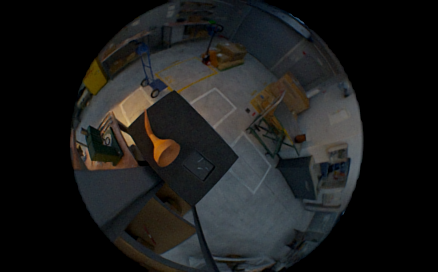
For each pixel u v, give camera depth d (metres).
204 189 0.535
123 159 0.469
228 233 1.305
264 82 2.529
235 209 1.467
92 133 0.202
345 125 0.440
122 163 0.460
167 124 0.545
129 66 1.292
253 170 1.728
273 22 0.934
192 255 0.927
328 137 0.810
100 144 0.262
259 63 2.883
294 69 2.187
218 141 0.623
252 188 1.650
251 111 2.009
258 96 2.011
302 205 2.190
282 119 1.125
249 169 1.707
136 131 0.471
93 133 0.212
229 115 1.805
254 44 2.435
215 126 1.669
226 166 0.605
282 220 1.750
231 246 1.220
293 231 1.863
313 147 1.082
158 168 0.479
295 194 1.898
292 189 1.887
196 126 0.599
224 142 0.634
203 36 2.123
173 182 0.490
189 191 0.506
